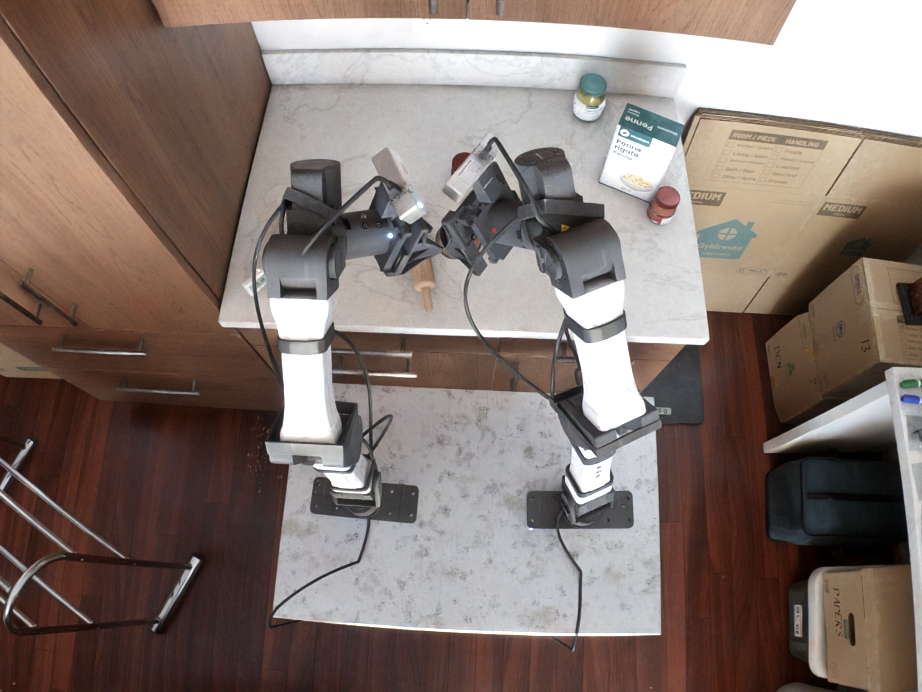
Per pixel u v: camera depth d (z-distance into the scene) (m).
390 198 0.677
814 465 1.743
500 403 1.199
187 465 1.993
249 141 1.312
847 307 1.615
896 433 1.261
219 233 1.185
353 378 1.588
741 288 2.055
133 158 0.842
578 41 1.283
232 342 1.376
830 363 1.687
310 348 0.657
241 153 1.271
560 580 1.077
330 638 1.798
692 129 1.468
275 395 1.779
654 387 2.065
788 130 1.427
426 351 1.376
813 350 1.807
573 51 1.311
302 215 0.665
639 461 1.155
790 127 1.424
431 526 1.114
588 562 1.088
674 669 1.754
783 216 1.714
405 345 1.347
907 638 1.297
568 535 1.106
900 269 1.543
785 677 1.729
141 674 1.740
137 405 2.069
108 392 1.864
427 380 1.576
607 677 1.751
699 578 1.855
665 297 1.206
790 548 1.881
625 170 1.231
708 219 1.752
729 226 1.773
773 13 0.802
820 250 1.839
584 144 1.345
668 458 2.000
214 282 1.174
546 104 1.388
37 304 1.197
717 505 1.940
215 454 2.008
